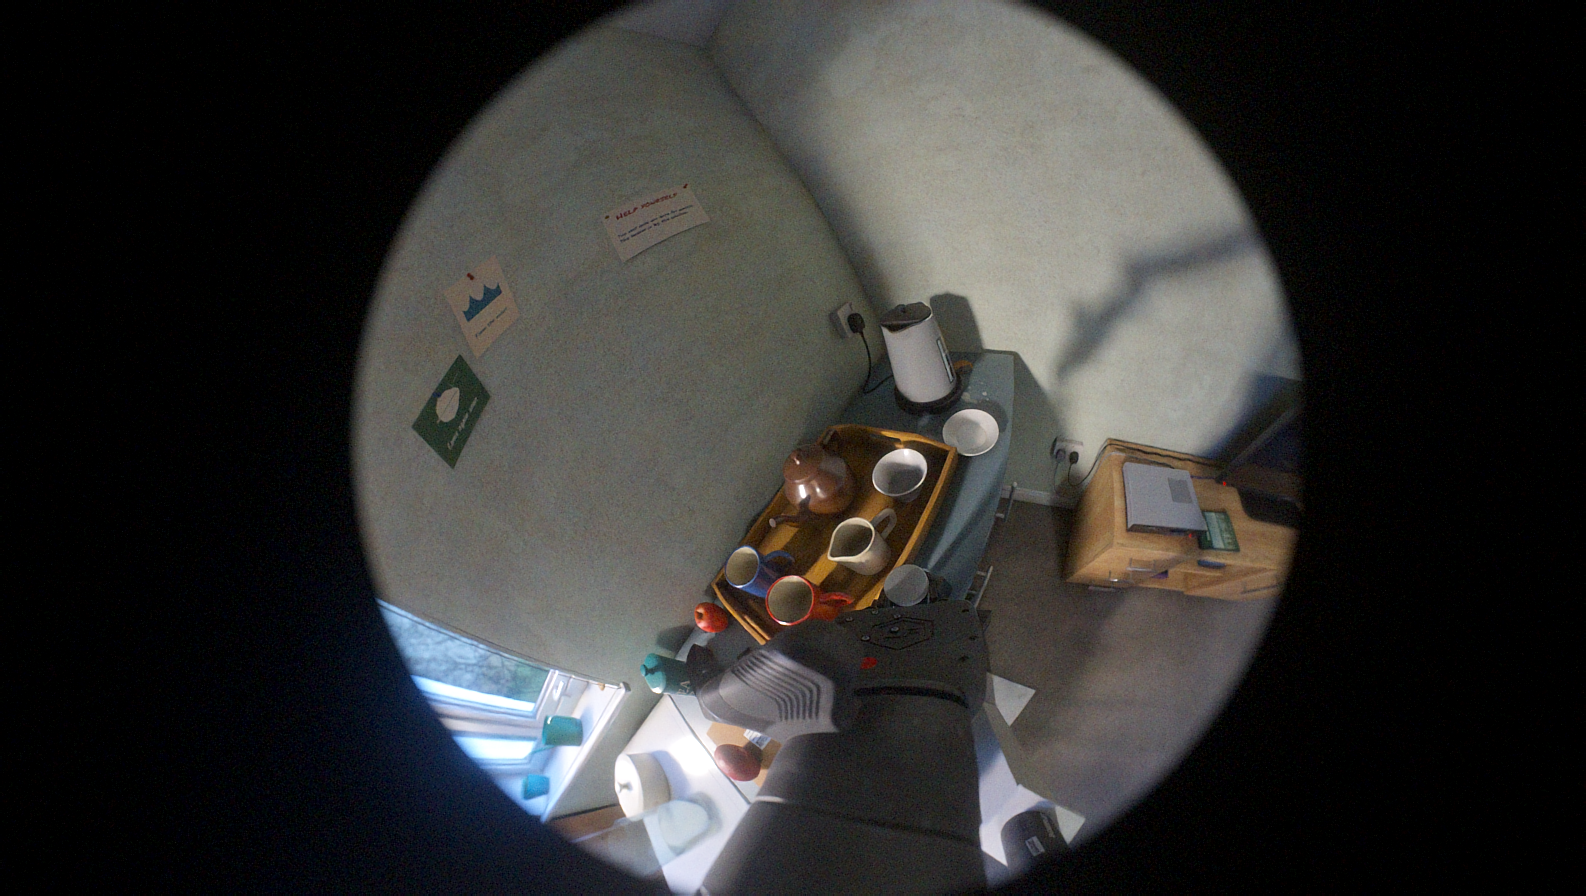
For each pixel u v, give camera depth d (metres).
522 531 0.141
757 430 0.546
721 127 0.205
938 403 0.562
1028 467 0.895
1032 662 0.439
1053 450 0.730
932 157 0.265
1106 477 0.467
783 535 0.513
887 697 0.051
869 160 0.345
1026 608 0.662
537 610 0.120
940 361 0.508
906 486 0.455
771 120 0.253
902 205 0.446
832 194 0.495
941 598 0.171
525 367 0.146
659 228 0.266
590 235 0.162
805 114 0.227
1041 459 0.814
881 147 0.292
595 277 0.211
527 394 0.158
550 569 0.176
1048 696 0.257
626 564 0.323
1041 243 0.298
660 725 0.181
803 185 0.481
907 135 0.229
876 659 0.089
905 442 0.500
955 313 0.653
